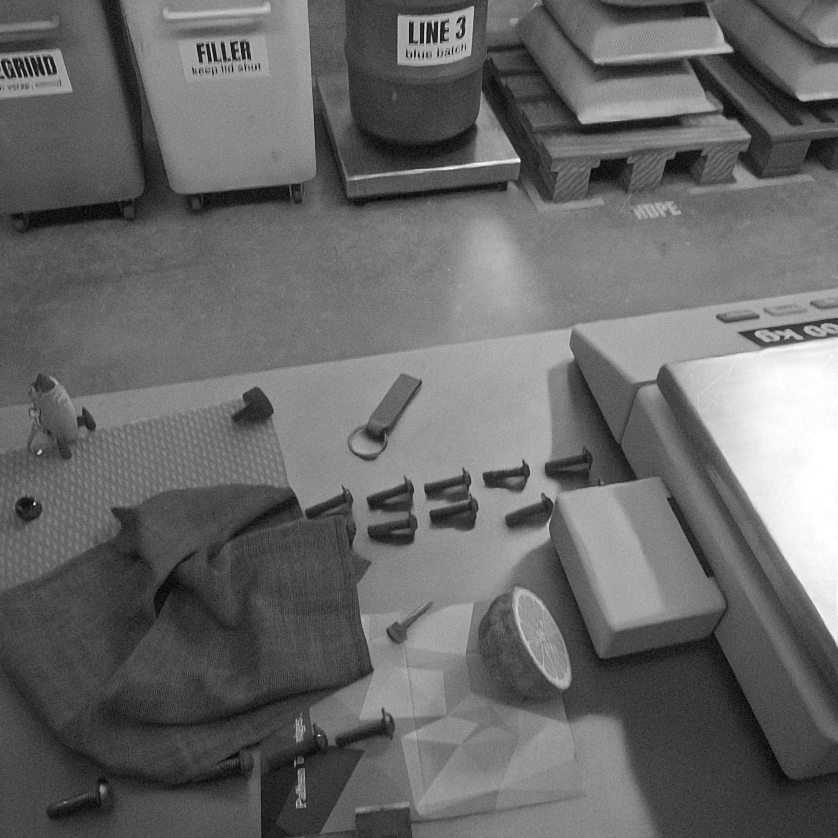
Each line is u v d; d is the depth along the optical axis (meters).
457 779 0.463
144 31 1.880
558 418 0.646
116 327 1.999
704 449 0.498
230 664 0.504
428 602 0.530
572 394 0.663
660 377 0.541
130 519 0.549
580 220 2.330
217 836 0.442
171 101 2.012
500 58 2.671
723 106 2.649
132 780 0.460
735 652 0.488
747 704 0.495
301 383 0.666
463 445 0.626
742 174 2.504
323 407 0.649
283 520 0.574
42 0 1.785
